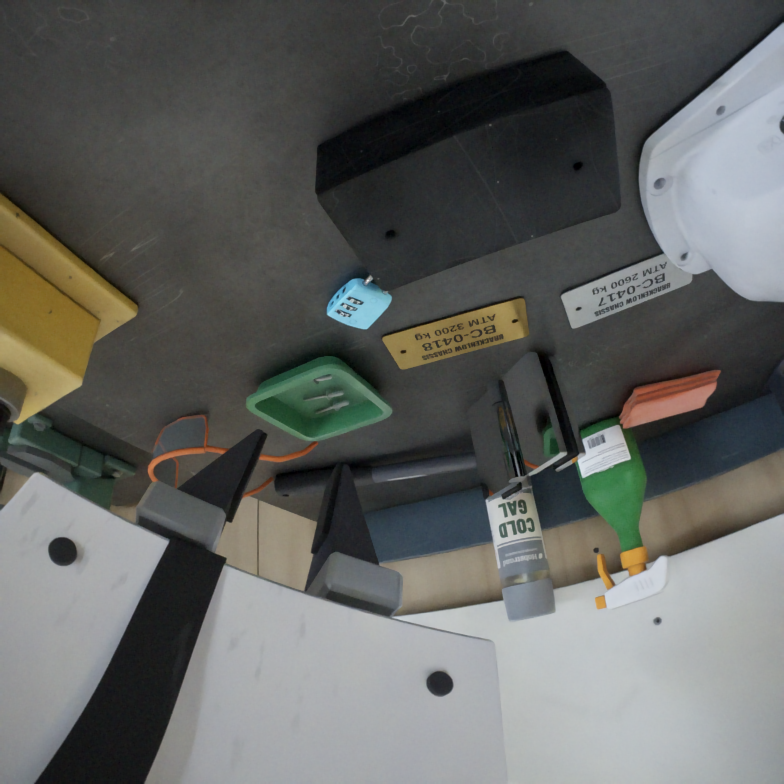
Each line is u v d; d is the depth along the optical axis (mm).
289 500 648
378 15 149
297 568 757
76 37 134
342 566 104
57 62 139
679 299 332
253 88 170
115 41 138
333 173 180
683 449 574
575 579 573
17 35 131
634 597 424
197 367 344
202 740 54
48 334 220
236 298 285
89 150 176
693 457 562
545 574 507
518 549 520
